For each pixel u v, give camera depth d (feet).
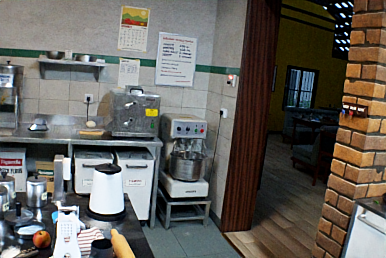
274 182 16.322
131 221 4.649
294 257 9.278
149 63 11.489
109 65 11.067
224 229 10.546
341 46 34.904
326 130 16.895
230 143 10.430
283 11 28.620
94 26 10.680
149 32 11.304
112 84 11.220
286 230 11.061
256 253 9.403
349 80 5.884
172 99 11.998
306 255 9.420
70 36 10.493
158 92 11.786
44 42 10.260
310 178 17.512
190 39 11.747
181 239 9.885
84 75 10.862
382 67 5.299
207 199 10.739
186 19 11.626
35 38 10.142
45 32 10.209
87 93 11.005
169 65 11.686
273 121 30.350
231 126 10.422
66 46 10.514
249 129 10.132
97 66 10.945
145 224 10.610
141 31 11.205
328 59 31.159
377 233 4.654
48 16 10.141
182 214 11.690
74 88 10.835
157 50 11.467
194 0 11.582
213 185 11.489
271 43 9.834
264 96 10.088
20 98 9.452
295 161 19.133
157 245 9.374
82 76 10.847
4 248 3.472
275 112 30.241
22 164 9.613
